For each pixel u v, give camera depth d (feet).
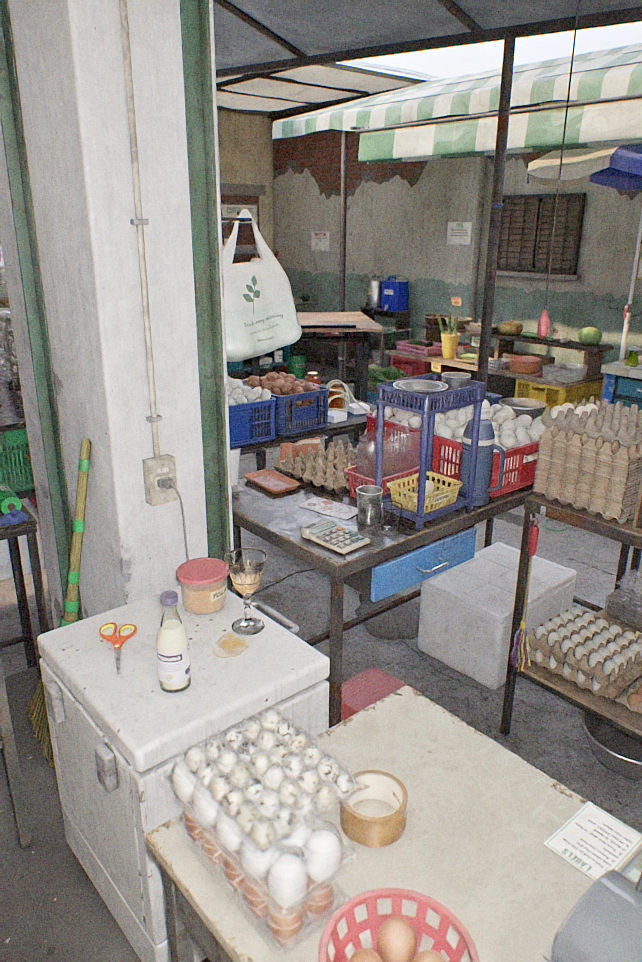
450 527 6.709
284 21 11.284
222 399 5.935
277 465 7.894
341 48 12.088
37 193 5.567
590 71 12.908
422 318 25.061
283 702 4.493
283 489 7.369
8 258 6.392
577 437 6.785
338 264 27.733
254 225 6.396
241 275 6.401
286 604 11.053
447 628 9.375
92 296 5.195
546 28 9.150
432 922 2.785
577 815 3.291
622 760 7.465
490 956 2.657
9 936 4.858
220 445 6.107
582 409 6.978
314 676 4.573
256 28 12.068
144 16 4.839
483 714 8.608
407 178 24.239
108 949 4.776
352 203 26.461
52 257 5.612
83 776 4.688
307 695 4.581
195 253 5.527
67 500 6.529
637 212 18.677
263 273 6.558
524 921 2.792
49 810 5.898
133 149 4.976
